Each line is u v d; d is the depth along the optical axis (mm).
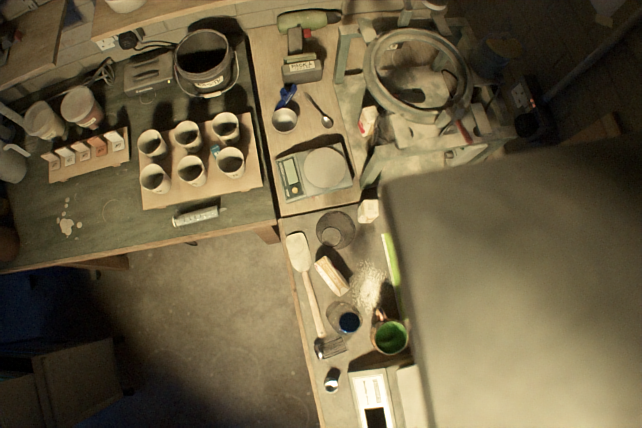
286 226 952
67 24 821
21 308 1716
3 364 980
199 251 1824
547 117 698
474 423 240
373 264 933
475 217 261
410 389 761
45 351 1193
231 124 969
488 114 982
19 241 922
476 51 696
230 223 952
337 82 1012
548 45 646
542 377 199
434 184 302
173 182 948
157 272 1795
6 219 941
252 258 1821
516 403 213
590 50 526
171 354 1700
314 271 927
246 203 965
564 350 189
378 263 934
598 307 174
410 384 764
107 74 1007
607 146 319
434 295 279
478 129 709
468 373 250
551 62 655
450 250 267
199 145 944
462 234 258
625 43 431
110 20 676
